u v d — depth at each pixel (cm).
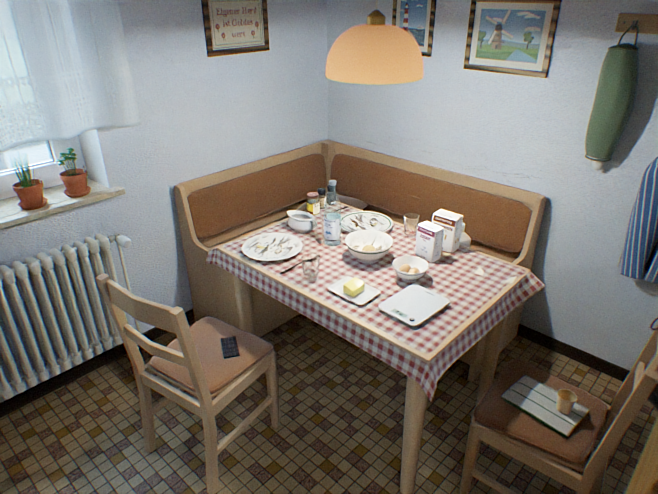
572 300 254.9
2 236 206.8
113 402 237.8
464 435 220.2
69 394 242.5
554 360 264.2
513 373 188.9
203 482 199.5
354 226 234.7
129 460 208.7
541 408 171.2
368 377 252.8
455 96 260.2
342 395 241.7
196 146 261.5
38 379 238.2
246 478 201.1
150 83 232.4
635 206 212.8
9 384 217.9
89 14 192.7
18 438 218.9
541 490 196.2
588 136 213.7
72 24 191.6
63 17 188.6
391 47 158.2
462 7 241.5
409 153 292.7
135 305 161.7
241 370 191.3
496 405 174.3
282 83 290.6
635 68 194.0
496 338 212.4
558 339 268.0
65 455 211.0
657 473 117.1
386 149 303.4
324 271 199.3
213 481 191.5
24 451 212.8
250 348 201.8
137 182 243.4
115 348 262.5
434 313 171.0
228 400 187.2
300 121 310.9
